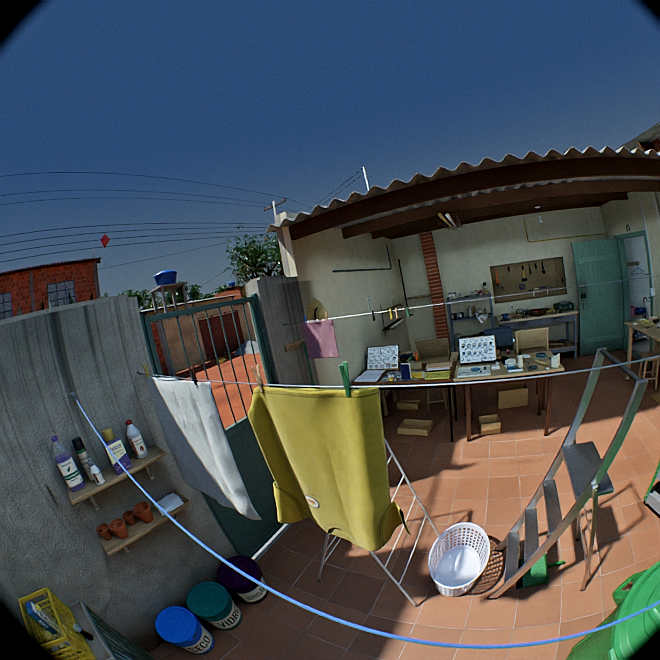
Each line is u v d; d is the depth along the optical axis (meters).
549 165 1.391
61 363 0.795
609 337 3.356
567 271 4.004
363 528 0.597
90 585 0.473
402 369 2.957
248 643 0.770
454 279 5.141
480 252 4.792
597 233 3.509
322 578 1.366
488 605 0.832
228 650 0.681
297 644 0.800
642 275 3.078
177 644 0.528
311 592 1.241
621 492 1.047
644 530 0.577
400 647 0.718
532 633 0.479
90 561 0.567
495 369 2.569
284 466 0.732
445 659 0.551
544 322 3.950
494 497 1.761
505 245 4.528
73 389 0.833
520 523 1.139
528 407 2.930
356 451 0.572
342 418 0.585
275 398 0.668
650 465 1.027
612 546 0.692
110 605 0.490
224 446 0.866
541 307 4.396
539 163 1.427
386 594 1.153
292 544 1.738
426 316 5.555
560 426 2.287
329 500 0.667
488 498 1.778
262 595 1.169
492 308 4.589
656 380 1.811
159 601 0.774
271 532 1.816
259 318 2.110
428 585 1.148
